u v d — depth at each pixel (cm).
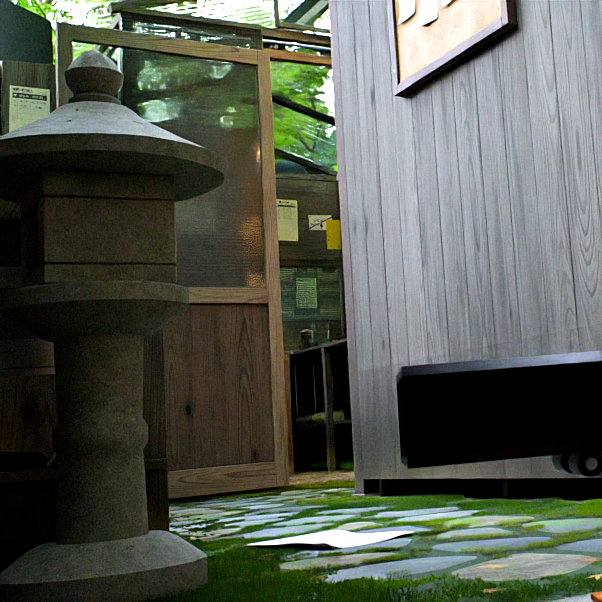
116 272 161.7
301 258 778.2
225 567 177.5
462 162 314.5
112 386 161.7
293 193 783.6
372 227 362.9
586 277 263.9
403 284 343.6
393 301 349.1
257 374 465.5
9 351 198.2
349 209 378.3
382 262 356.1
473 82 310.3
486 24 300.7
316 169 773.4
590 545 176.6
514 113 292.2
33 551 156.2
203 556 163.2
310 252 783.0
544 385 49.9
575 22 269.9
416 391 48.9
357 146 374.0
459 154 316.1
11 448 195.0
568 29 272.3
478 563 166.9
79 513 157.5
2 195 173.5
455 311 316.0
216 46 479.6
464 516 254.3
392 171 351.6
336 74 389.9
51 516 237.6
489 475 298.8
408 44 339.2
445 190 322.5
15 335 239.9
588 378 50.3
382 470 352.9
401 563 174.2
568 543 181.9
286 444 466.8
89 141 153.7
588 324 262.9
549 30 279.2
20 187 168.6
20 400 197.2
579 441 49.8
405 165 344.1
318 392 772.8
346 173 381.0
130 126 161.6
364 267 367.4
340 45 387.6
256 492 452.2
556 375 50.1
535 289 282.1
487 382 49.5
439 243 324.8
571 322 268.5
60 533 158.5
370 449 360.6
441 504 293.7
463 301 312.4
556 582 139.9
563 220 272.3
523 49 289.2
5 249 208.6
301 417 732.8
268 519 298.6
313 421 723.1
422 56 331.4
